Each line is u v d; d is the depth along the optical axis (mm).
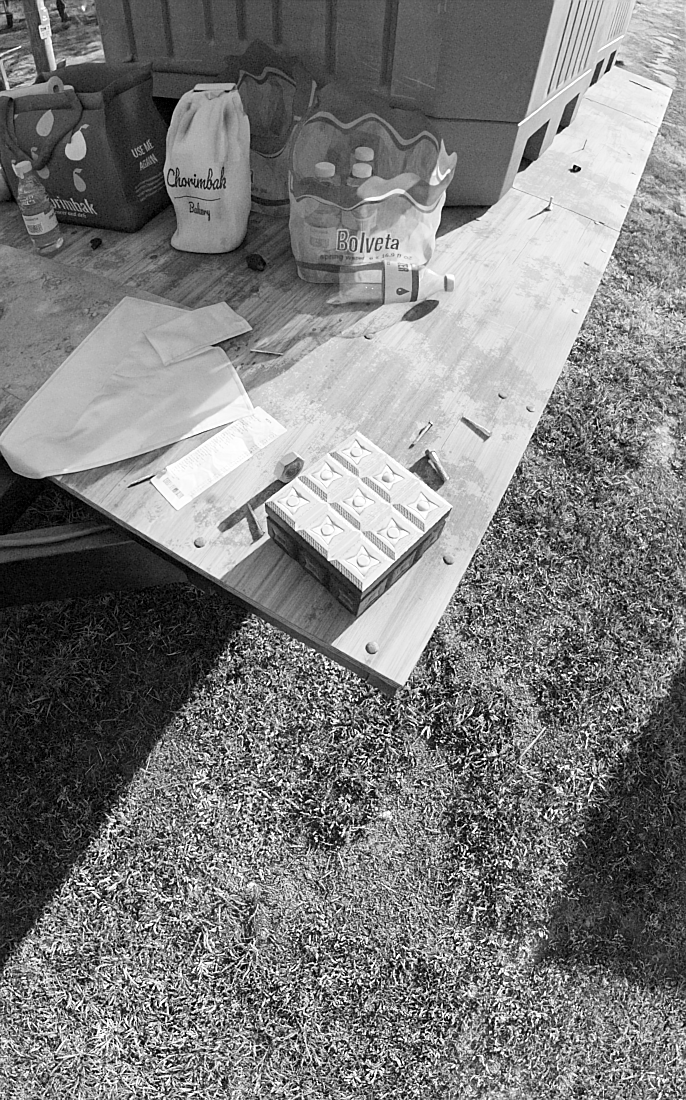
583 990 872
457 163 984
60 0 4548
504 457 762
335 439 767
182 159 814
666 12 9872
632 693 1179
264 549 684
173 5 870
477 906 968
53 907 933
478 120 903
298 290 927
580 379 1654
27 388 809
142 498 715
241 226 935
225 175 848
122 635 1221
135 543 784
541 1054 807
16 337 869
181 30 922
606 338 1768
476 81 816
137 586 902
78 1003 845
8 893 933
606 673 1202
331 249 893
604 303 1865
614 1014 841
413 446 766
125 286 932
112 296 918
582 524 1388
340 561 581
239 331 866
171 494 718
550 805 1059
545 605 1284
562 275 993
